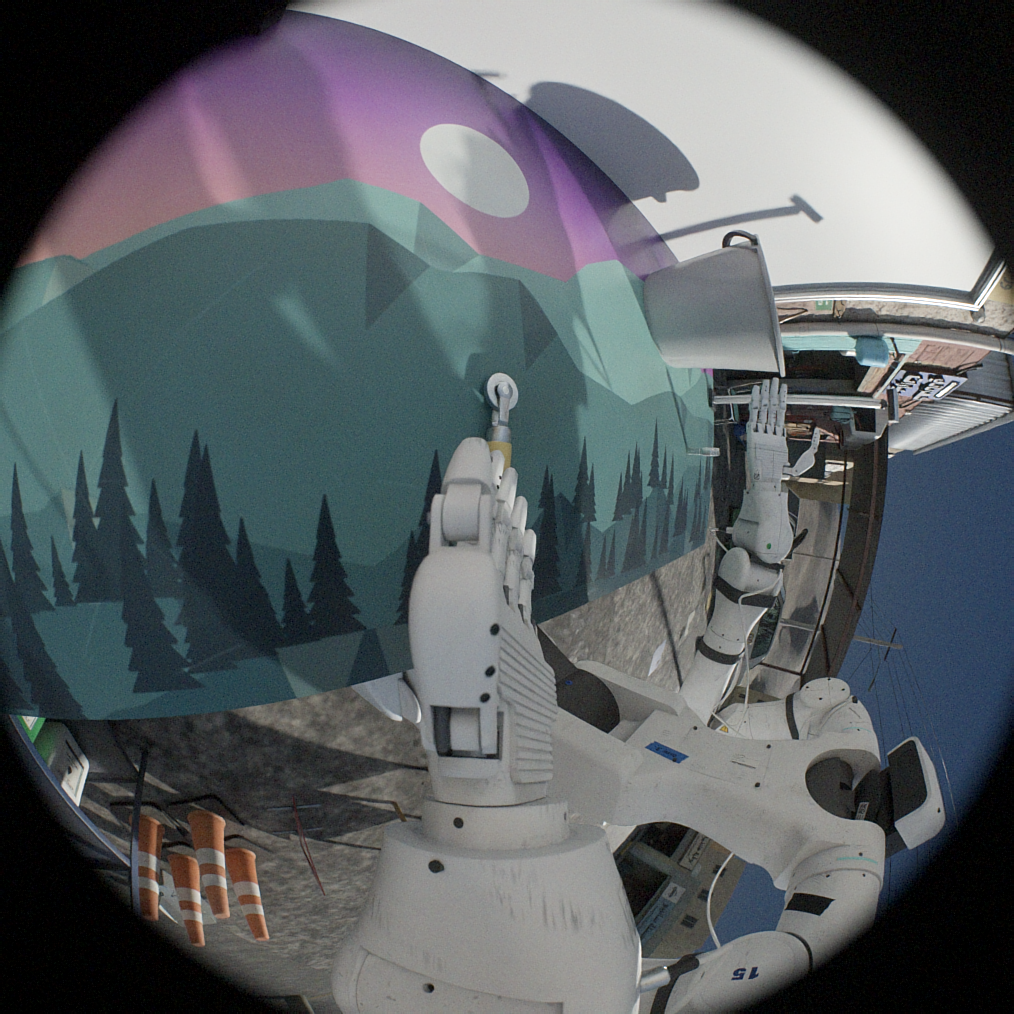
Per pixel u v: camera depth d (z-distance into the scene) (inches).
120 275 2.66
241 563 6.74
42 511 2.17
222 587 6.36
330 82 3.64
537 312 12.77
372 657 9.66
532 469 13.67
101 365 3.11
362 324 8.13
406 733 44.05
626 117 9.62
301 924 22.49
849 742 7.06
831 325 55.94
